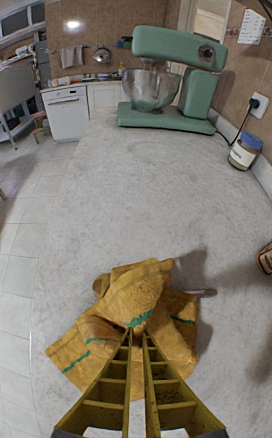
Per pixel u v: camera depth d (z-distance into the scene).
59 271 0.207
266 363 0.118
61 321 0.166
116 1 0.591
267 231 0.273
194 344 0.152
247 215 0.294
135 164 0.357
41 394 0.092
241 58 0.289
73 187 0.304
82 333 0.134
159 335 0.141
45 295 0.183
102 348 0.102
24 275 0.946
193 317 0.168
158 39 0.250
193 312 0.171
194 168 0.369
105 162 0.356
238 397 0.091
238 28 0.204
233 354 0.141
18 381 0.458
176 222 0.271
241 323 0.170
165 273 0.121
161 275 0.118
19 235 1.129
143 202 0.292
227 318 0.177
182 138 0.464
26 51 1.352
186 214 0.283
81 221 0.259
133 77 0.353
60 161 1.722
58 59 1.215
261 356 0.129
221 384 0.113
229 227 0.272
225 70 0.406
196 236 0.257
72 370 0.121
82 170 0.335
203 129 0.475
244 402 0.081
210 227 0.269
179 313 0.172
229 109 0.472
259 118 0.327
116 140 0.421
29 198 1.367
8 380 0.433
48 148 1.907
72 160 0.357
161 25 0.916
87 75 1.509
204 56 0.279
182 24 0.608
